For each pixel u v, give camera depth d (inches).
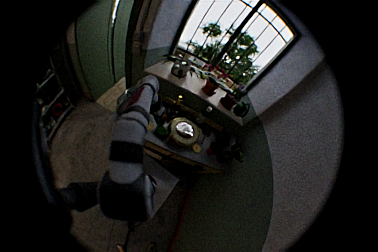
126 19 21.03
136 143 3.79
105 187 2.17
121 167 3.01
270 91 19.95
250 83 29.62
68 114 27.76
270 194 11.31
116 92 55.74
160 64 26.77
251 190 16.70
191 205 35.78
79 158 25.49
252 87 30.00
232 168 27.92
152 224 28.08
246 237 7.90
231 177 26.06
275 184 11.60
